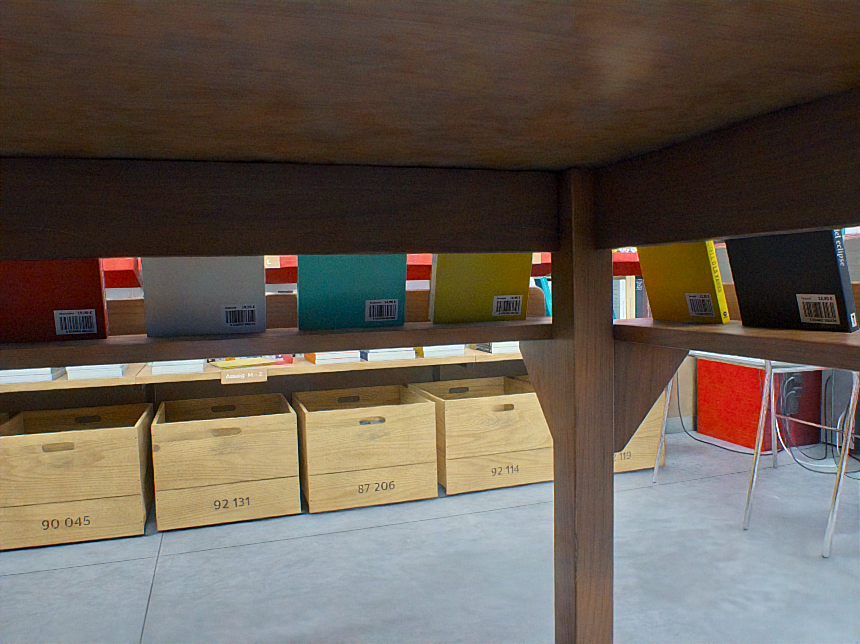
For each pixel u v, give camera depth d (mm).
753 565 1545
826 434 2544
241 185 687
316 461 1971
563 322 811
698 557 1604
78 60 369
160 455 1837
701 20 335
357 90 448
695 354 2084
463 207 767
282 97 459
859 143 455
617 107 508
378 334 772
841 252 582
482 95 468
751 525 1797
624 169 726
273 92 446
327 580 1539
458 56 385
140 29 328
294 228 707
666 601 1389
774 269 653
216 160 678
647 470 2355
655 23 339
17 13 301
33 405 2101
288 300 879
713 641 1225
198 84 423
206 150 627
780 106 510
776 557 1584
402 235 745
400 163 727
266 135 574
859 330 615
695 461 2449
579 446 799
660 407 2349
